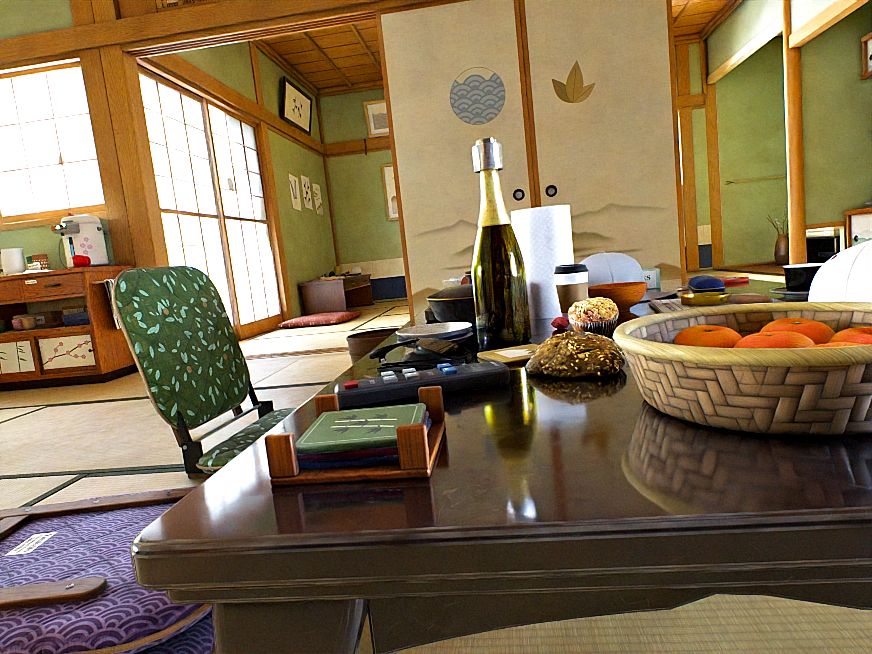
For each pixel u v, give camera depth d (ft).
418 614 1.191
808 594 1.095
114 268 10.588
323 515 1.121
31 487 4.865
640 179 9.979
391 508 1.119
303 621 1.162
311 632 1.162
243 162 15.790
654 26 9.630
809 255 18.193
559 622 2.401
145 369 4.497
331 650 1.160
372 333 6.546
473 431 1.550
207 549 1.058
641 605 1.135
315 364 9.678
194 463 4.592
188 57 13.016
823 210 15.636
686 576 1.001
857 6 12.605
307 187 20.532
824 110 15.306
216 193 14.202
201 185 13.534
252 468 1.441
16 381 10.272
